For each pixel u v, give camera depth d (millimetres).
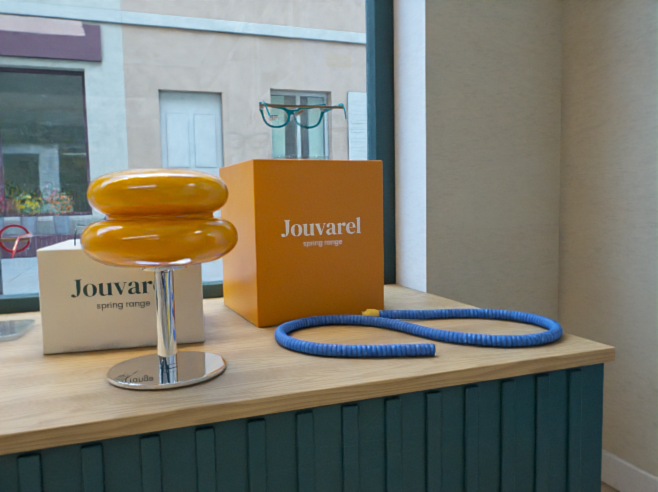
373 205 1062
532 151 1405
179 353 799
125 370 722
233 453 647
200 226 657
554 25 1400
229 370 738
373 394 682
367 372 717
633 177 1233
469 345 839
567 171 1415
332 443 690
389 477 715
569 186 1411
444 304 1168
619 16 1247
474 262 1370
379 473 716
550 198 1435
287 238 995
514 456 782
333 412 687
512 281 1413
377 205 1065
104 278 846
